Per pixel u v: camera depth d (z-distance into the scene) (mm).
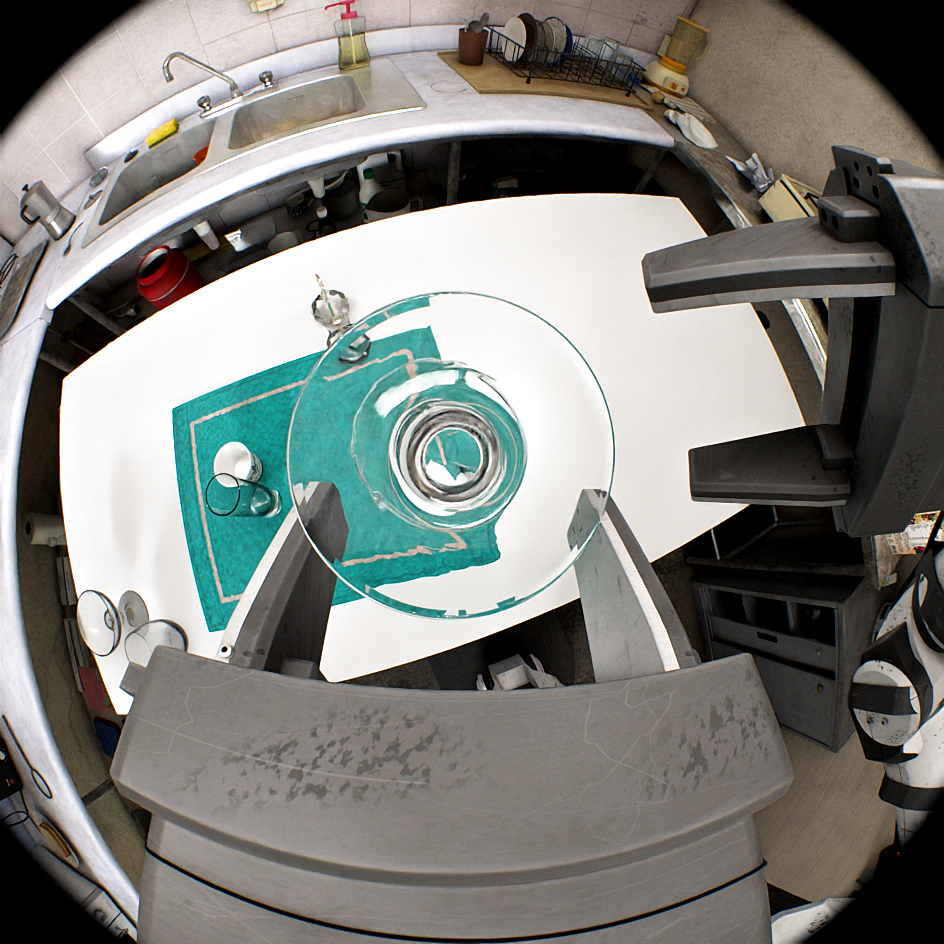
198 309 533
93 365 499
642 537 531
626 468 545
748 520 1412
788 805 685
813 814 543
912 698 74
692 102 698
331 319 510
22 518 668
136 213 461
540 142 1066
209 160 487
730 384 591
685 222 661
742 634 1045
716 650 1192
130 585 451
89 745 674
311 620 74
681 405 572
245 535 482
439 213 597
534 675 786
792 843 522
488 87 575
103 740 718
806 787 669
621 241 623
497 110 559
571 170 1259
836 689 568
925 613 88
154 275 739
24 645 325
